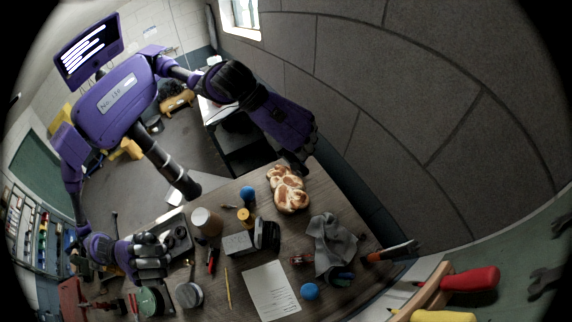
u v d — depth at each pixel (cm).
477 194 20.2
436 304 12.8
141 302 35.3
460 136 21.0
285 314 44.4
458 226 26.6
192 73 63.0
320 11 33.3
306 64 55.8
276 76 84.1
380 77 32.7
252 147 175.1
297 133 44.0
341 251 55.7
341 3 26.1
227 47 153.1
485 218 18.6
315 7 33.4
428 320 9.5
